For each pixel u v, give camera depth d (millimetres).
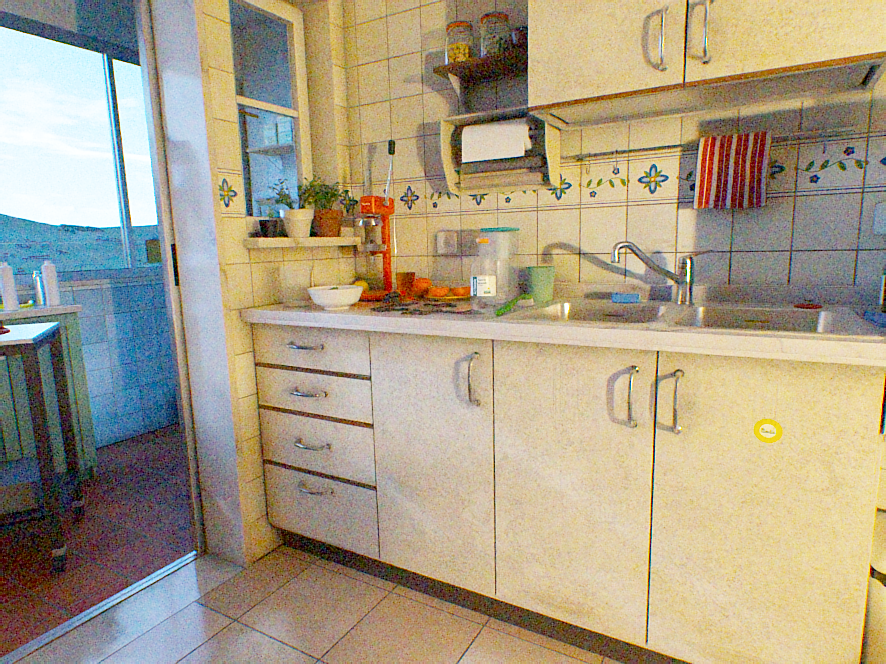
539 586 1460
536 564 1455
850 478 1072
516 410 1415
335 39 2154
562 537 1404
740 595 1208
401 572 1786
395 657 1486
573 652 1486
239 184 1805
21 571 1938
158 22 1713
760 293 1585
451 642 1536
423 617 1642
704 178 1585
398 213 2192
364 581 1825
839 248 1493
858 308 1440
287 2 2120
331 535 1832
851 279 1490
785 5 1205
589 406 1315
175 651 1531
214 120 1709
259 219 2024
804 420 1096
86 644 1567
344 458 1748
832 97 1451
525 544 1462
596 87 1428
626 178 1740
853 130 1413
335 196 2169
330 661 1478
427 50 2019
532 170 1876
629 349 1247
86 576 1897
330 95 2170
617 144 1738
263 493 1971
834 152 1467
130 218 3250
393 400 1613
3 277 2366
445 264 2119
